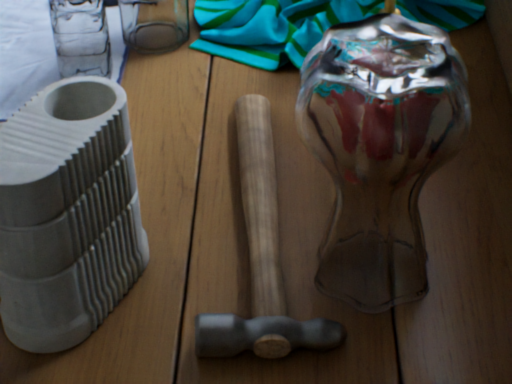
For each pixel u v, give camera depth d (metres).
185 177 0.869
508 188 0.840
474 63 1.001
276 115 0.940
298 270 0.770
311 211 0.826
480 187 0.843
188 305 0.744
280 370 0.691
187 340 0.716
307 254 0.784
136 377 0.690
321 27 1.031
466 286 0.749
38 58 1.039
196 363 0.699
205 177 0.868
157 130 0.927
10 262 0.664
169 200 0.844
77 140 0.657
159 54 1.037
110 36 1.070
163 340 0.717
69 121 0.675
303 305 0.740
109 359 0.704
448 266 0.767
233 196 0.846
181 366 0.697
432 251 0.782
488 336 0.709
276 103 0.956
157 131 0.926
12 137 0.663
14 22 1.103
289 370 0.690
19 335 0.705
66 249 0.670
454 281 0.754
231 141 0.909
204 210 0.832
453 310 0.730
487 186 0.844
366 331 0.717
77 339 0.713
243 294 0.751
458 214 0.816
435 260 0.773
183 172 0.875
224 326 0.685
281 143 0.904
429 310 0.731
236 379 0.686
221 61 1.022
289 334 0.687
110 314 0.740
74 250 0.680
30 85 0.997
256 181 0.821
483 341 0.705
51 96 0.709
